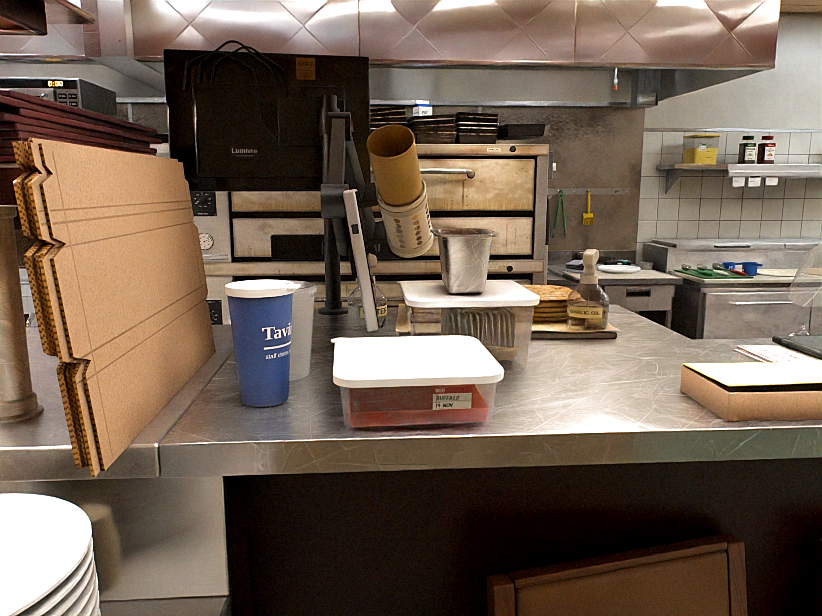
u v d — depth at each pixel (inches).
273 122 59.86
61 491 31.60
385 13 111.27
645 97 159.38
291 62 59.99
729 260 165.62
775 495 43.09
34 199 24.48
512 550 42.43
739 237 181.05
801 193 180.06
